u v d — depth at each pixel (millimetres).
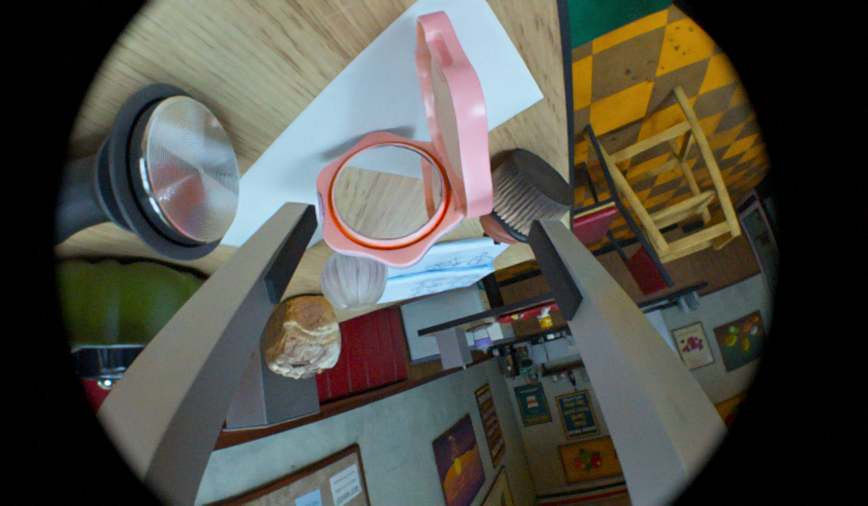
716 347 3692
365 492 1460
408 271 413
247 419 486
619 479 3802
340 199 156
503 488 3150
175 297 231
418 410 2246
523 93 168
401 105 160
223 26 103
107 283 195
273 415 486
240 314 54
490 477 2977
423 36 113
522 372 4319
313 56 124
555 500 4090
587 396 4272
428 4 114
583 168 1807
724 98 1441
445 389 2785
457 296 2338
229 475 964
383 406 1900
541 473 4273
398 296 498
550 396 4498
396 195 155
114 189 86
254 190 197
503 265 536
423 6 115
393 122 170
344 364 1567
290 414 517
